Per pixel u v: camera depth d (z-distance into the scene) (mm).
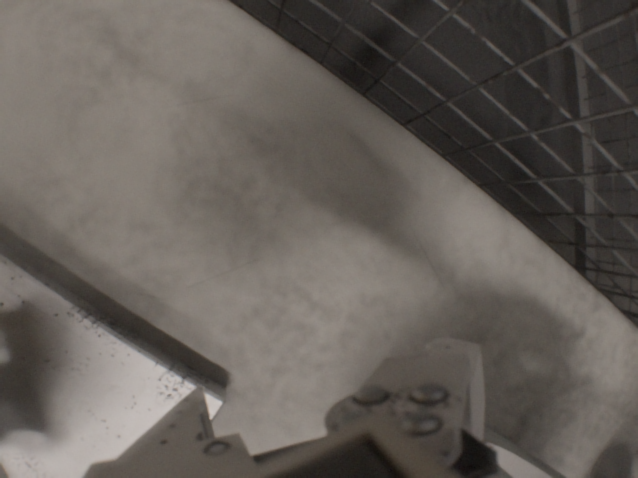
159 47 190
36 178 185
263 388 206
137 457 73
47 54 182
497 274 220
